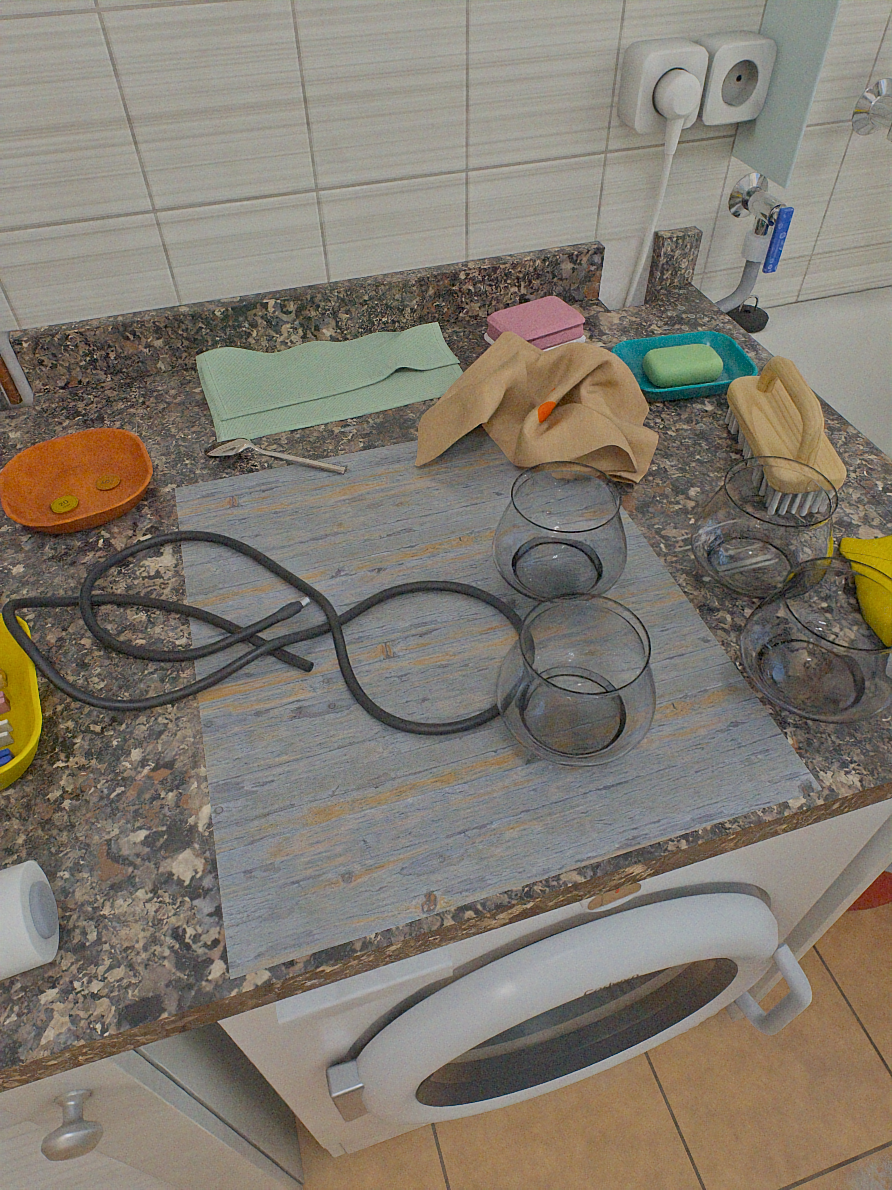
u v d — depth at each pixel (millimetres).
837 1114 1114
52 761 495
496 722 509
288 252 774
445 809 468
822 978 1236
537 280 858
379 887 436
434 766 488
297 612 561
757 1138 1096
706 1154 1084
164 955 414
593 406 677
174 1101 577
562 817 463
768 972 1048
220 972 408
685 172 841
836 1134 1098
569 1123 1111
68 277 730
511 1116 1117
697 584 591
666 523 638
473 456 701
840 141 870
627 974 634
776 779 479
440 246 817
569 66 732
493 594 586
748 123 805
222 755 495
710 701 518
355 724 510
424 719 512
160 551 624
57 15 598
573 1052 909
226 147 694
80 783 484
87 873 445
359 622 569
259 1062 657
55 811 471
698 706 516
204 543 629
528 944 685
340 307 812
